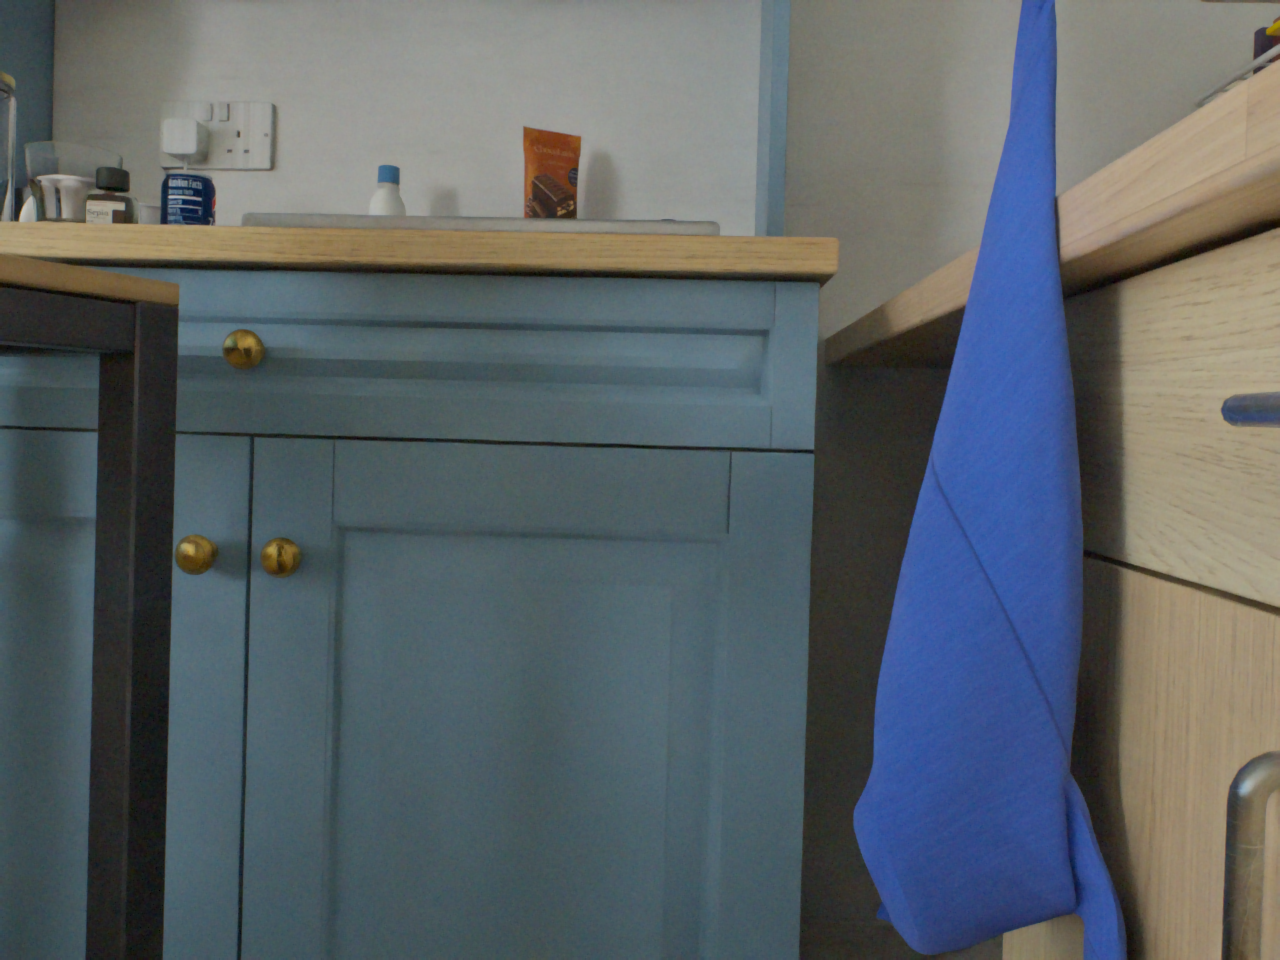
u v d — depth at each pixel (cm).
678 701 91.2
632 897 91.3
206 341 92.9
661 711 91.0
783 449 92.1
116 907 69.8
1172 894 46.7
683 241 87.9
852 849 135.1
